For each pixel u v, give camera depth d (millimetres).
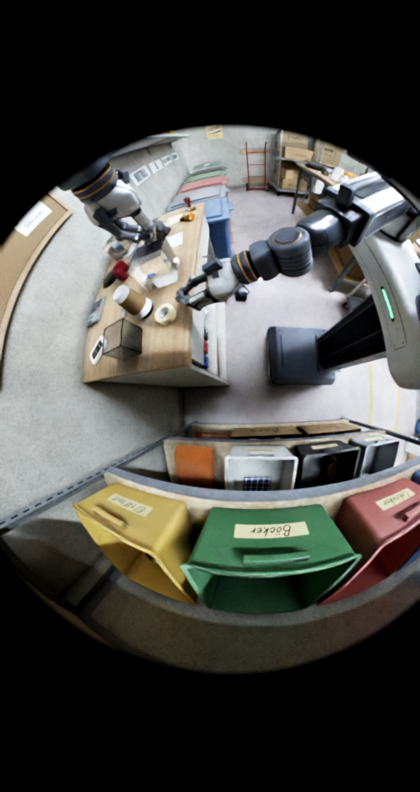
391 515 123
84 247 185
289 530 193
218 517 249
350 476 500
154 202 351
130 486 327
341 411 1116
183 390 1309
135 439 670
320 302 1077
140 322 317
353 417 1098
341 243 103
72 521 207
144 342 317
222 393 1260
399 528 85
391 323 144
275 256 137
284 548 154
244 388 1232
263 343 1188
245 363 1219
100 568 178
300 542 159
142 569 242
